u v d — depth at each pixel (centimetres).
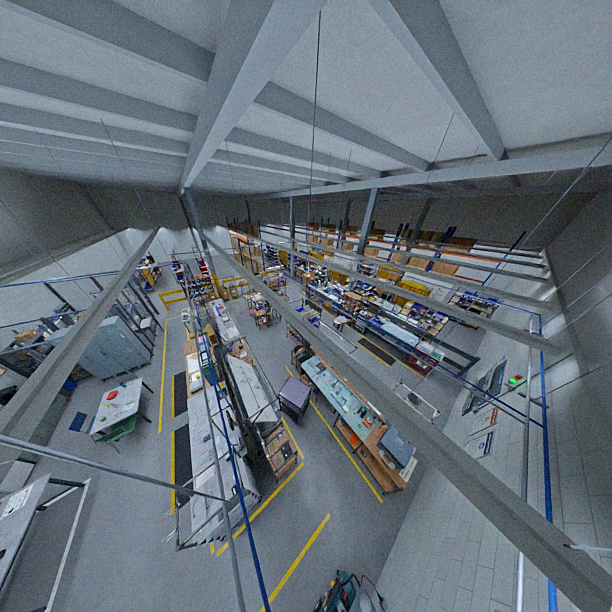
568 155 275.8
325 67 151.2
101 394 447.0
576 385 174.6
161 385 473.3
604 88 167.5
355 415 337.0
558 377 202.7
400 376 516.8
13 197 561.0
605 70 147.1
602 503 103.7
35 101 211.7
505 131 257.5
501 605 110.8
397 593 187.2
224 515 108.4
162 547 247.8
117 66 155.7
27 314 460.7
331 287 844.1
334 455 345.7
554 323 294.5
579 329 243.8
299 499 291.9
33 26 122.5
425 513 240.1
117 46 114.3
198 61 137.2
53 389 143.0
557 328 276.0
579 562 72.3
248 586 223.5
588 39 122.0
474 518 169.9
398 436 285.8
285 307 257.2
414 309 615.8
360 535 260.8
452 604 134.9
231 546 98.4
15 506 229.1
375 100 193.9
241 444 291.4
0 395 326.7
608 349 182.6
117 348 455.4
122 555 241.4
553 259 627.6
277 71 156.8
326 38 125.8
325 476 318.0
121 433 337.0
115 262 1093.9
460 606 129.5
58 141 317.7
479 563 138.5
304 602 215.2
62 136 317.6
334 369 367.6
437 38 114.2
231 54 102.3
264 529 263.7
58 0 97.4
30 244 557.3
